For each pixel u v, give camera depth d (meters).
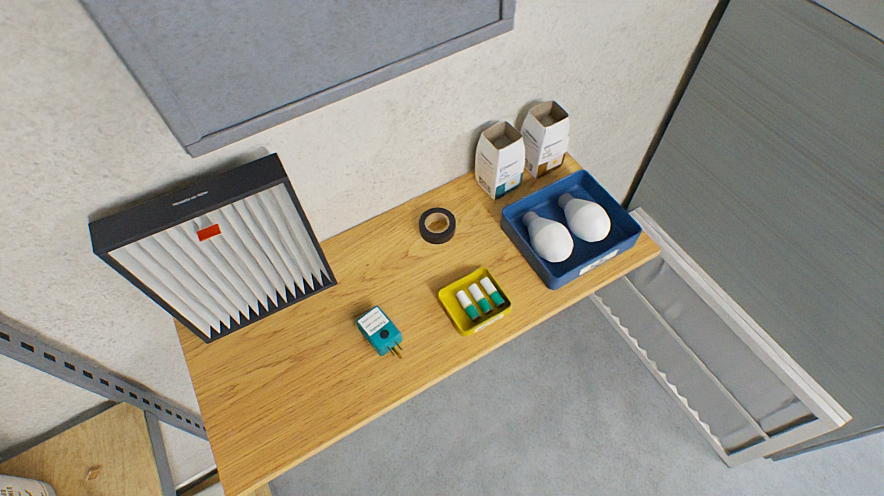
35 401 0.772
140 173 0.568
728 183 1.047
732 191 1.047
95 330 0.722
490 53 0.706
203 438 1.107
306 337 0.742
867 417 1.011
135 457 0.791
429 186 0.873
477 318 0.737
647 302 1.394
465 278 0.764
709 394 1.319
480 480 1.357
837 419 1.041
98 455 0.795
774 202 0.971
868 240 0.848
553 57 0.783
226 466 0.653
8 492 0.681
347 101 0.640
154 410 0.858
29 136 0.481
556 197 0.857
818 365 1.057
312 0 0.414
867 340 0.933
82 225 0.582
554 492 1.335
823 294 0.969
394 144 0.746
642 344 1.485
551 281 0.743
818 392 1.069
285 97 0.470
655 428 1.411
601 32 0.798
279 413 0.685
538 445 1.398
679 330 1.330
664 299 1.337
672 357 1.390
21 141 0.481
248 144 0.612
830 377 1.045
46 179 0.520
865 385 0.981
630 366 1.506
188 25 0.381
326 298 0.775
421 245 0.820
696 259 1.237
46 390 0.766
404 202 0.871
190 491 1.279
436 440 1.414
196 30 0.386
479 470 1.370
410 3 0.463
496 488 1.345
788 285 1.031
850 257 0.888
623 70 0.912
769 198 0.977
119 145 0.531
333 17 0.435
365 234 0.835
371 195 0.809
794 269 1.000
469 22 0.515
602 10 0.760
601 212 0.769
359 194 0.792
